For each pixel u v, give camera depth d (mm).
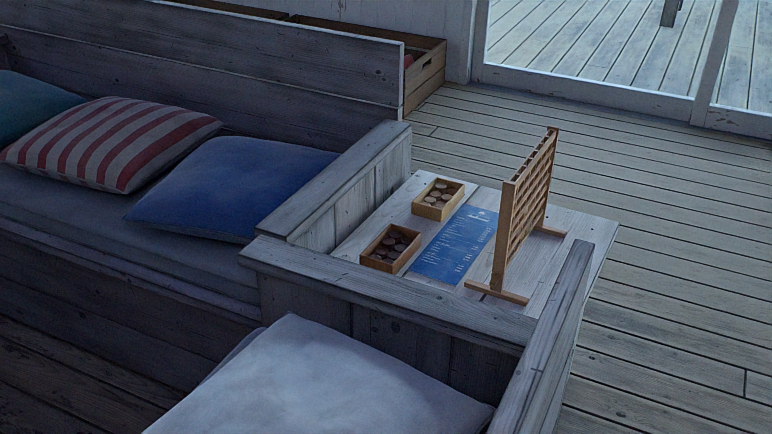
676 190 2705
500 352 1102
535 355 741
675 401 1774
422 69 3301
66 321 1814
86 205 1636
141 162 1653
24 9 2112
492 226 1535
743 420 1725
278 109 1862
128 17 1940
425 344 1169
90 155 1647
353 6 3676
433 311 1094
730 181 2777
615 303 2105
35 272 1756
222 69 1882
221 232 1451
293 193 1493
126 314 1663
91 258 1579
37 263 1729
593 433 1681
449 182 1649
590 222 1566
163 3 1863
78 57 2110
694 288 2176
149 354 1711
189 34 1872
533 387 702
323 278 1160
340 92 1748
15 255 1758
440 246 1464
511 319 1081
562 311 804
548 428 993
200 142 1848
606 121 3251
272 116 1884
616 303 2105
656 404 1764
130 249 1534
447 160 2882
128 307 1643
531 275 1392
